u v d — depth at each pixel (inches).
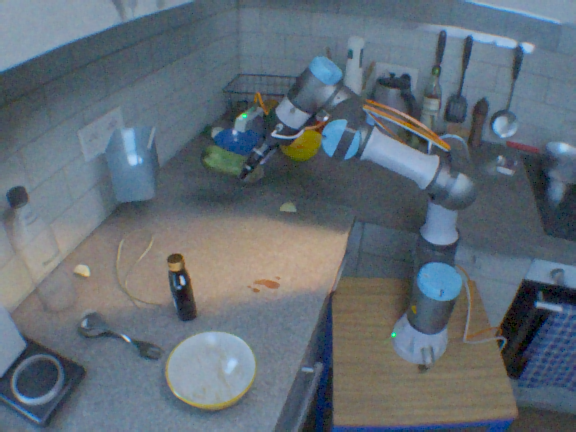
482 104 53.06
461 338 35.69
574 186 48.77
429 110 53.53
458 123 58.81
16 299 30.94
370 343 35.50
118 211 42.48
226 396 25.58
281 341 29.79
